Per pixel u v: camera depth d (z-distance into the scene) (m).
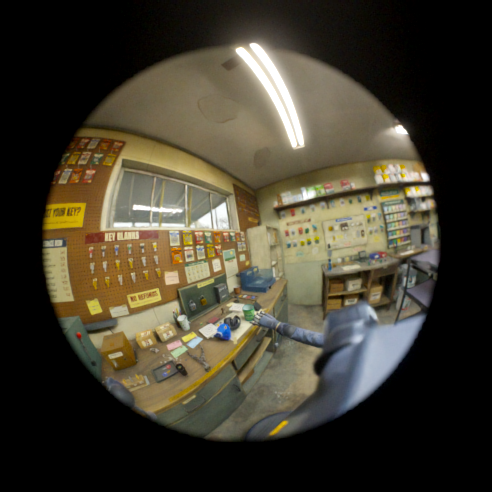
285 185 2.017
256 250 1.746
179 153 0.903
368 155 0.706
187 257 0.889
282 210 2.101
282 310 1.135
